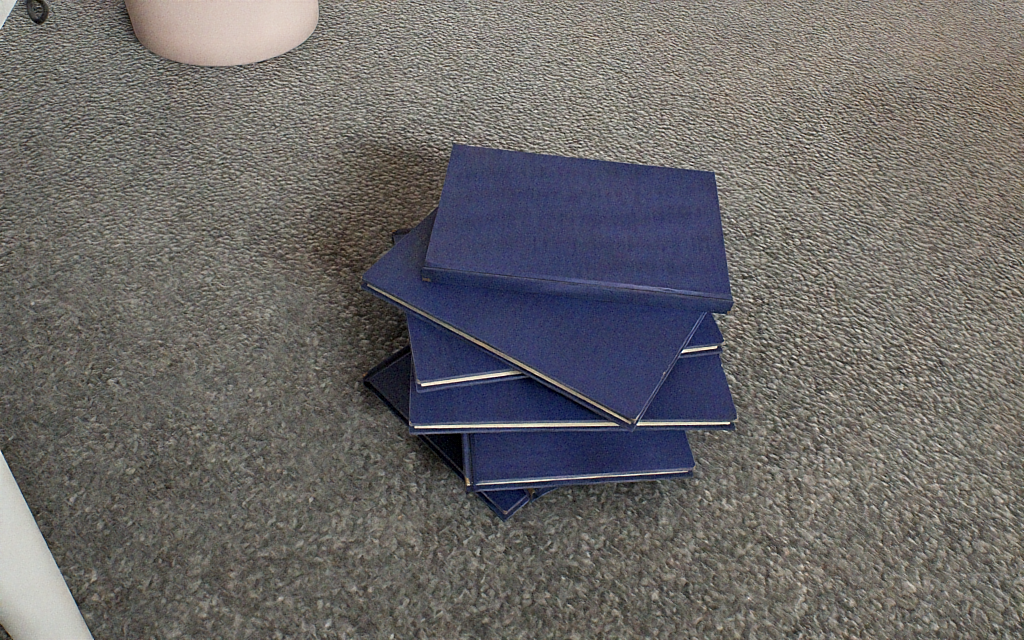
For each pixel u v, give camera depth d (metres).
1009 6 1.045
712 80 0.870
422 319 0.533
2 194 0.670
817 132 0.815
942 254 0.698
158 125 0.749
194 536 0.476
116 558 0.464
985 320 0.646
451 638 0.446
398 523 0.491
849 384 0.590
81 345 0.568
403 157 0.741
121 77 0.799
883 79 0.896
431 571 0.471
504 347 0.509
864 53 0.934
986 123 0.847
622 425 0.485
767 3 1.005
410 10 0.932
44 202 0.667
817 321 0.632
